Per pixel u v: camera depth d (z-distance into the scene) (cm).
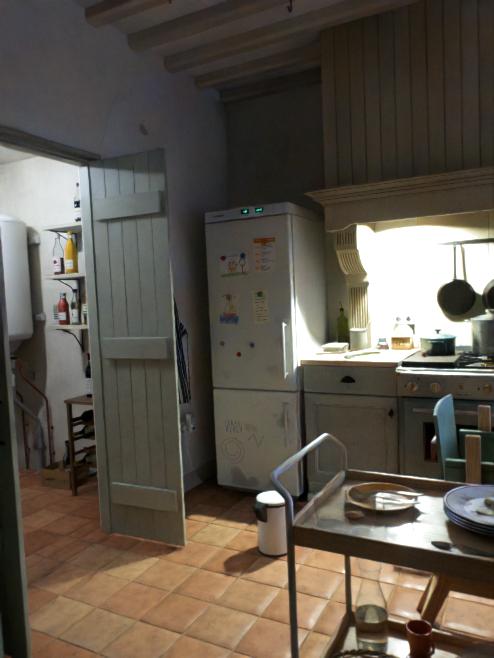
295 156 384.5
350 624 158.5
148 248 268.6
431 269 344.6
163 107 337.9
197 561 260.6
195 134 370.1
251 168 401.9
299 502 328.7
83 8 277.7
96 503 341.6
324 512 134.6
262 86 382.9
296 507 321.4
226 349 343.1
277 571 247.9
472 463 155.6
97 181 278.9
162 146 336.7
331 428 320.3
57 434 402.0
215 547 274.3
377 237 361.3
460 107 276.6
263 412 334.0
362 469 313.2
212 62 348.6
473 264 332.6
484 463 157.2
